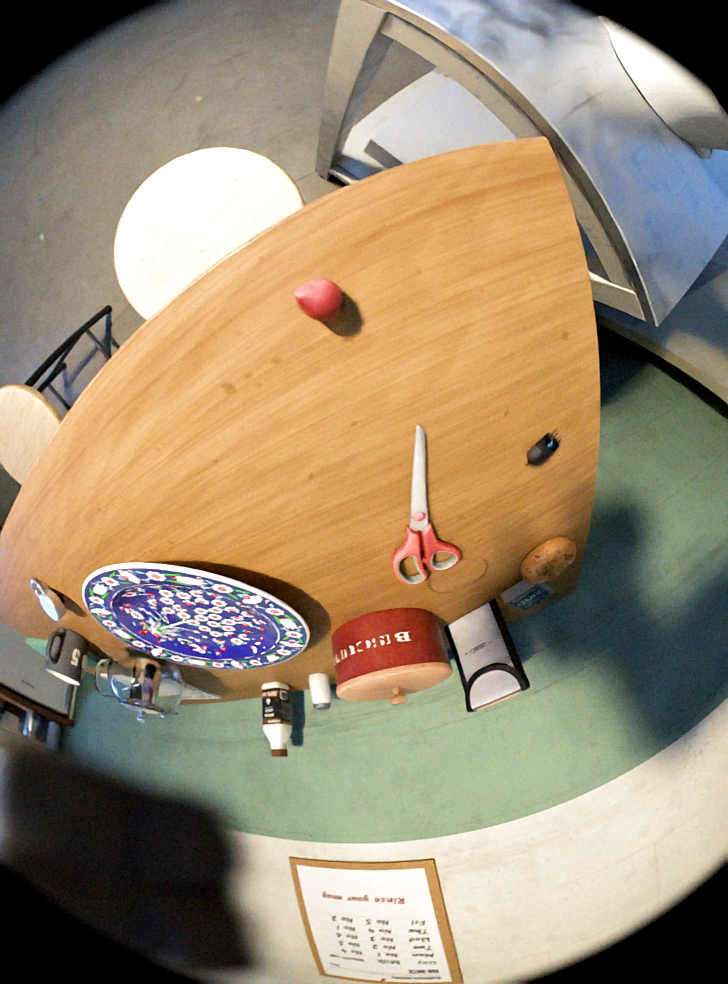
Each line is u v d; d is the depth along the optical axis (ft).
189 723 2.401
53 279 1.741
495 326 0.628
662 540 1.635
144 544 0.904
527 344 0.663
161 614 1.124
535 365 0.703
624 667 1.320
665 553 1.571
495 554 1.234
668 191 0.329
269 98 1.215
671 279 0.525
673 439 1.986
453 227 0.478
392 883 0.884
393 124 1.140
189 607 1.103
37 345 2.096
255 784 1.762
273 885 0.988
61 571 0.943
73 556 0.895
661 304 0.585
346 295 0.554
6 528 0.742
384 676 1.149
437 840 1.084
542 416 0.811
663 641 1.253
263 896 0.890
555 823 0.865
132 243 0.978
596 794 0.873
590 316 0.618
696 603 1.231
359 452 0.805
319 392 0.683
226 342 0.573
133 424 0.640
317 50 0.852
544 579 1.305
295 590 1.176
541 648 1.706
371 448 0.802
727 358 1.404
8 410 1.257
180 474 0.758
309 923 0.639
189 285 0.481
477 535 1.121
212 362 0.594
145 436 0.668
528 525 1.143
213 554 0.978
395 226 0.472
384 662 1.191
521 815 1.010
